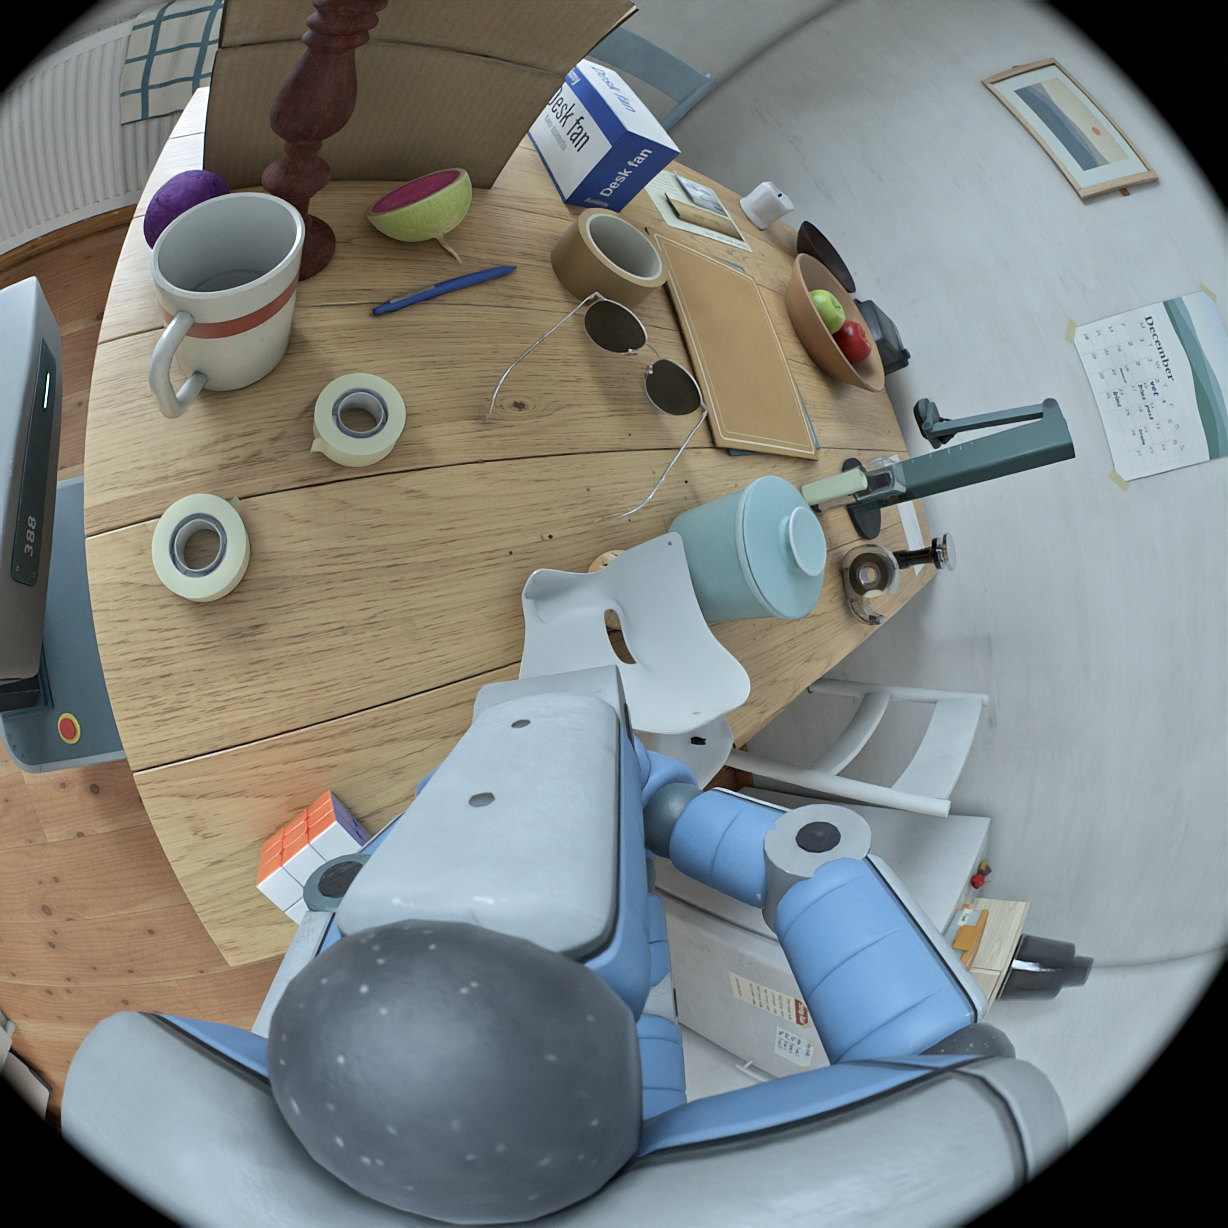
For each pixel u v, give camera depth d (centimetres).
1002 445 40.5
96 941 41.8
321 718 23.0
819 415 57.9
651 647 31.2
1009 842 67.3
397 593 26.4
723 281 49.7
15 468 13.5
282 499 23.4
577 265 34.3
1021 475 61.7
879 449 70.1
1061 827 55.3
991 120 31.2
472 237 32.4
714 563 32.6
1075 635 55.7
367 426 26.5
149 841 58.8
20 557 14.8
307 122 12.9
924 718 88.8
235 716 20.4
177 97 31.0
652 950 8.6
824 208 76.7
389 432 25.3
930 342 70.2
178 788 17.8
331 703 23.5
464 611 28.4
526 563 31.1
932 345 70.1
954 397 69.9
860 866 6.0
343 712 23.7
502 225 34.2
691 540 34.7
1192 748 26.0
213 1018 52.0
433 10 12.1
